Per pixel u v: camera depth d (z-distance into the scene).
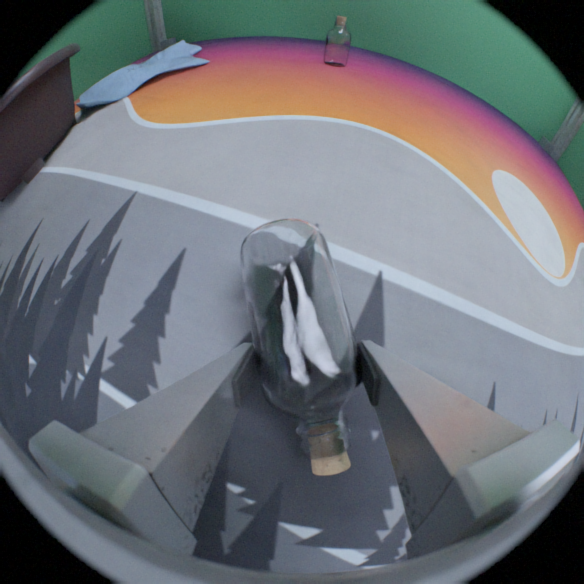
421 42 0.310
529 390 0.104
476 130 0.241
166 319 0.117
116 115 0.215
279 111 0.198
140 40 0.348
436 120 0.226
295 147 0.173
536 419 0.093
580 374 0.102
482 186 0.178
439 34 0.260
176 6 0.285
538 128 0.311
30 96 0.082
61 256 0.129
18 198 0.162
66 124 0.187
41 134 0.144
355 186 0.159
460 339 0.119
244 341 0.116
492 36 0.167
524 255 0.149
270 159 0.166
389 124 0.202
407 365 0.070
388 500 0.084
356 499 0.085
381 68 0.309
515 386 0.106
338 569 0.063
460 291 0.131
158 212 0.144
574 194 0.266
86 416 0.091
